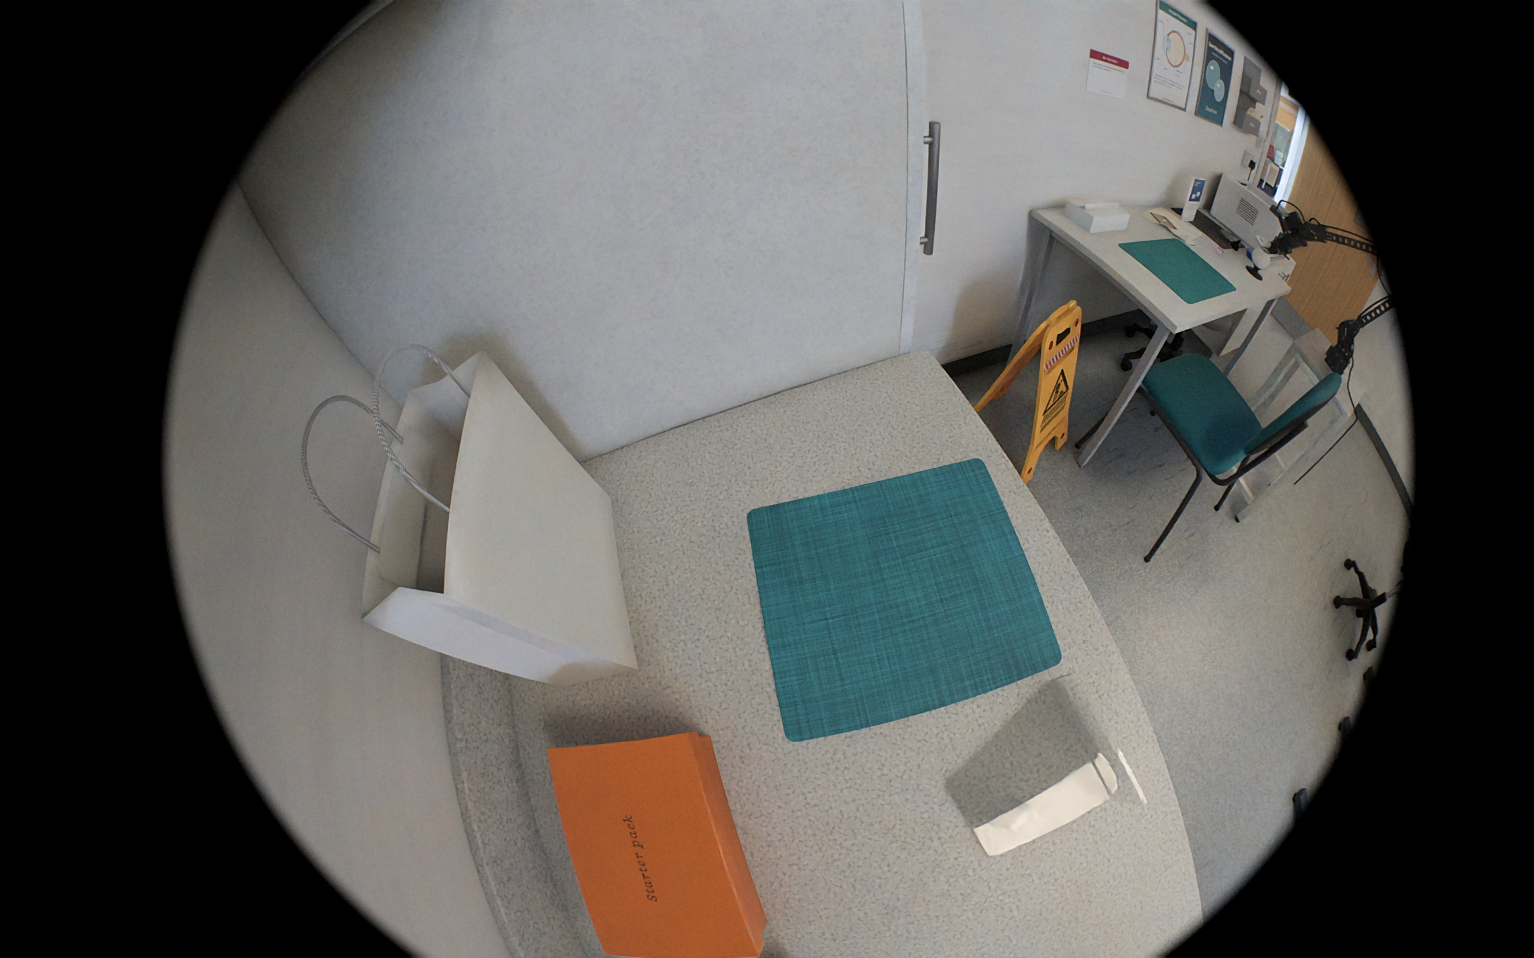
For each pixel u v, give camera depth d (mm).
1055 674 316
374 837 118
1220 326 1102
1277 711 681
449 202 230
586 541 369
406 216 218
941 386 508
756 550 423
